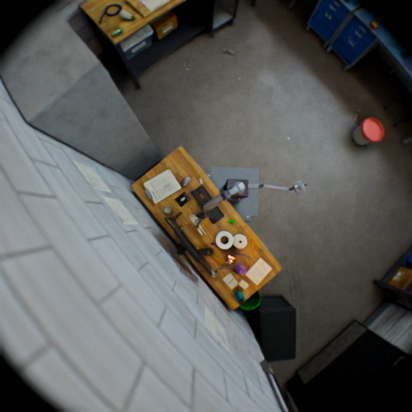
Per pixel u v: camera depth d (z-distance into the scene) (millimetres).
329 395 2059
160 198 2045
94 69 980
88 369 398
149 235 1559
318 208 2827
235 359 1199
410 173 2888
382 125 2916
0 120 739
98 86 1091
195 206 2053
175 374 635
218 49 2918
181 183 2062
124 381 452
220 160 2833
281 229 2802
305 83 2920
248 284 2000
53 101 964
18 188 604
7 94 944
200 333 1061
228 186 2051
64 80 962
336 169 2862
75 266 610
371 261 2805
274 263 2041
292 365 2707
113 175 1918
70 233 706
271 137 2864
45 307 419
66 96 996
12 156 679
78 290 550
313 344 2728
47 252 543
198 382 704
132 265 962
